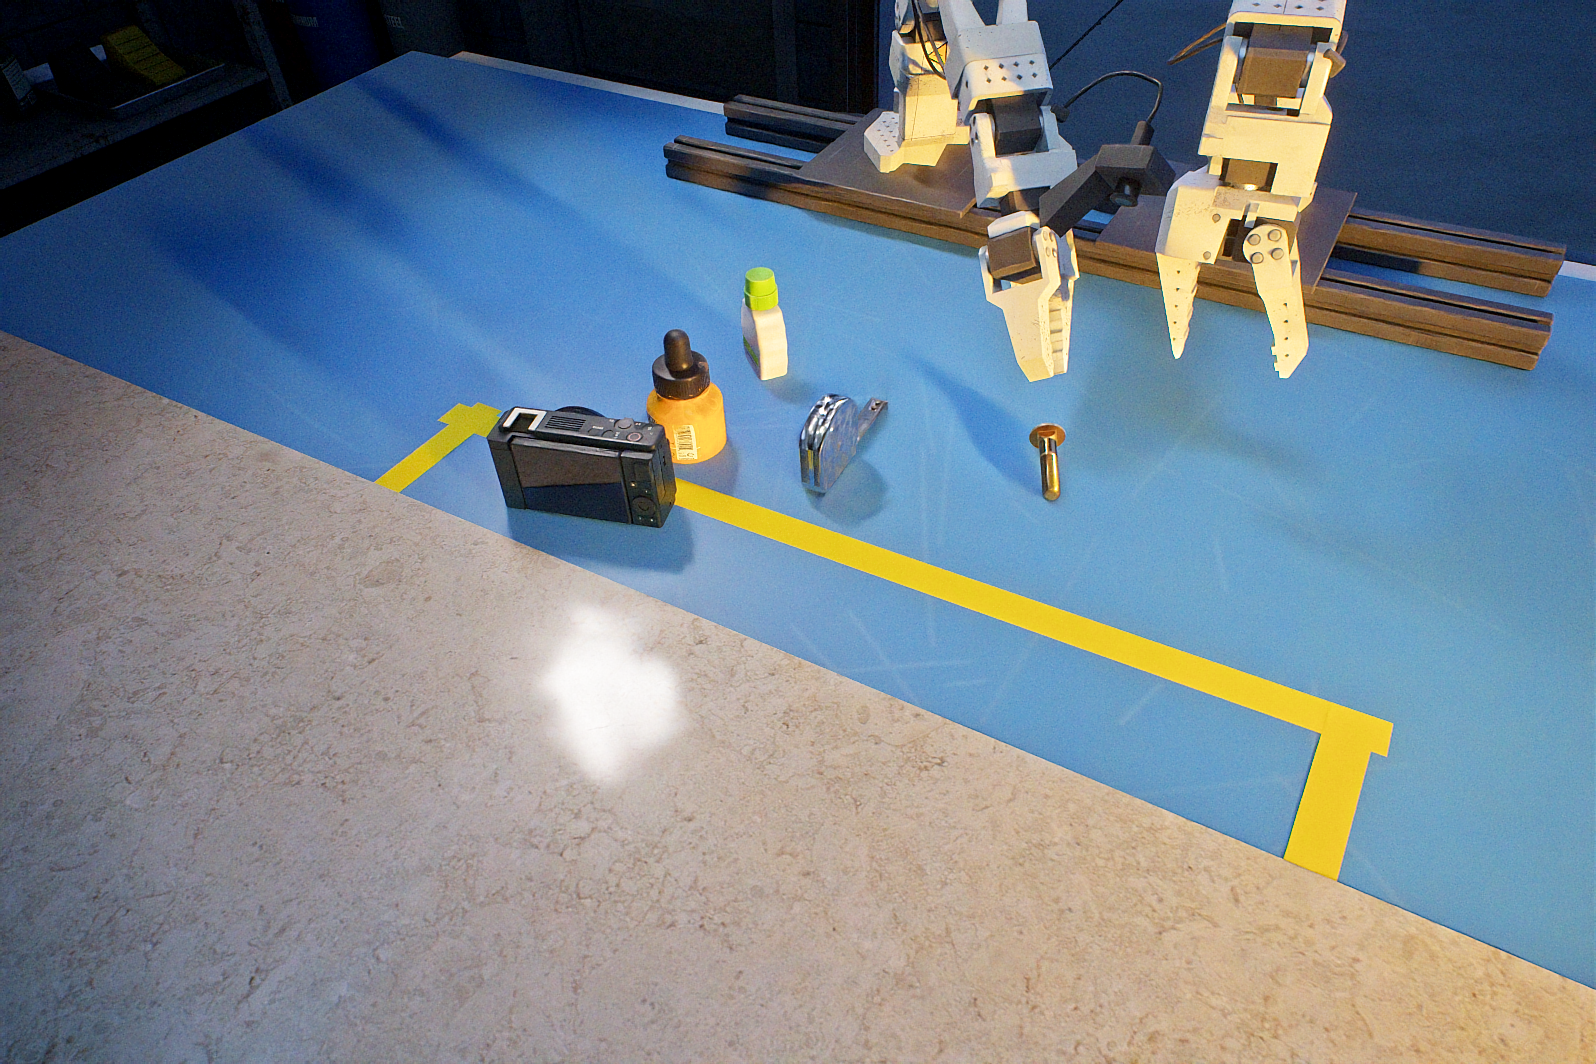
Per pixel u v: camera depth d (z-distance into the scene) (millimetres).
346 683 595
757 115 1067
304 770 555
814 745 553
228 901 504
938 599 624
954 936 477
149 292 914
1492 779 526
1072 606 616
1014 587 629
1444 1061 433
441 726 571
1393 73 3366
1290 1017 447
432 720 574
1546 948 466
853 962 470
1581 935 470
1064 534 659
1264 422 730
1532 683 566
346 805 538
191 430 769
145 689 598
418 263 934
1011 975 463
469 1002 465
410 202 1018
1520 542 639
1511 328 746
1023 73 700
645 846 515
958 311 846
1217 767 536
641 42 3496
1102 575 633
